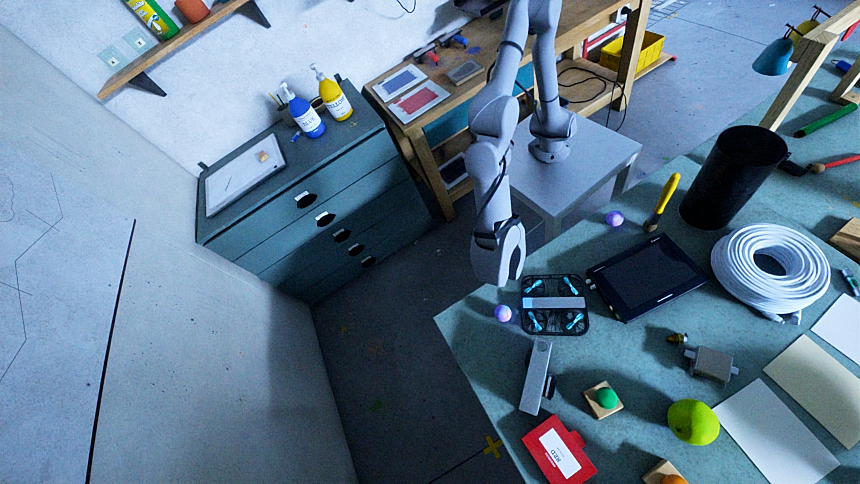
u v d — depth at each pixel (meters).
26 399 0.528
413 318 1.676
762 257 0.556
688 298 0.565
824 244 0.528
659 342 0.545
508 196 0.546
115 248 0.903
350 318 1.802
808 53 0.454
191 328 1.014
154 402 0.762
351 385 1.588
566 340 0.599
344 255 1.688
